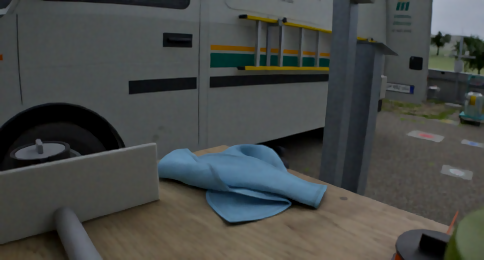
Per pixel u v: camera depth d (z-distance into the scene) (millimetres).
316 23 2810
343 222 328
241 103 2333
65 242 235
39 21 1261
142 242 279
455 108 7368
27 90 1294
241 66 2180
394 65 4134
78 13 1387
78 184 291
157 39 1739
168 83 1856
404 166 2937
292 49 2627
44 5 1261
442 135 4328
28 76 1284
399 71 4092
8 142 1404
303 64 2781
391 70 4182
